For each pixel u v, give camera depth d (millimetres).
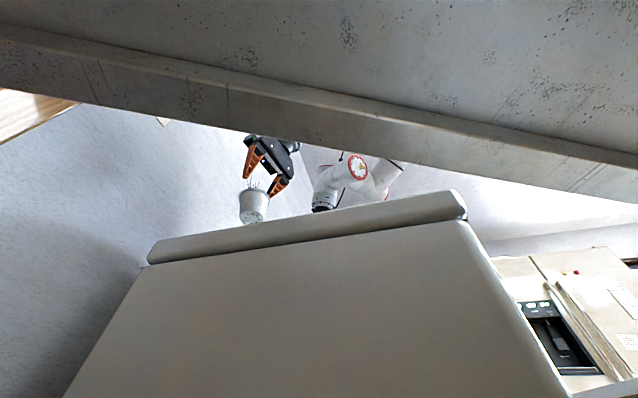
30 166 357
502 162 205
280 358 241
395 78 196
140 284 378
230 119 187
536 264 1854
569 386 1357
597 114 210
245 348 258
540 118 214
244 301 301
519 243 2757
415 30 173
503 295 225
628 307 1516
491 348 199
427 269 262
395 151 201
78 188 413
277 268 322
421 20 169
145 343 299
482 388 184
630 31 168
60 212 382
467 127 199
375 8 165
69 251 384
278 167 586
